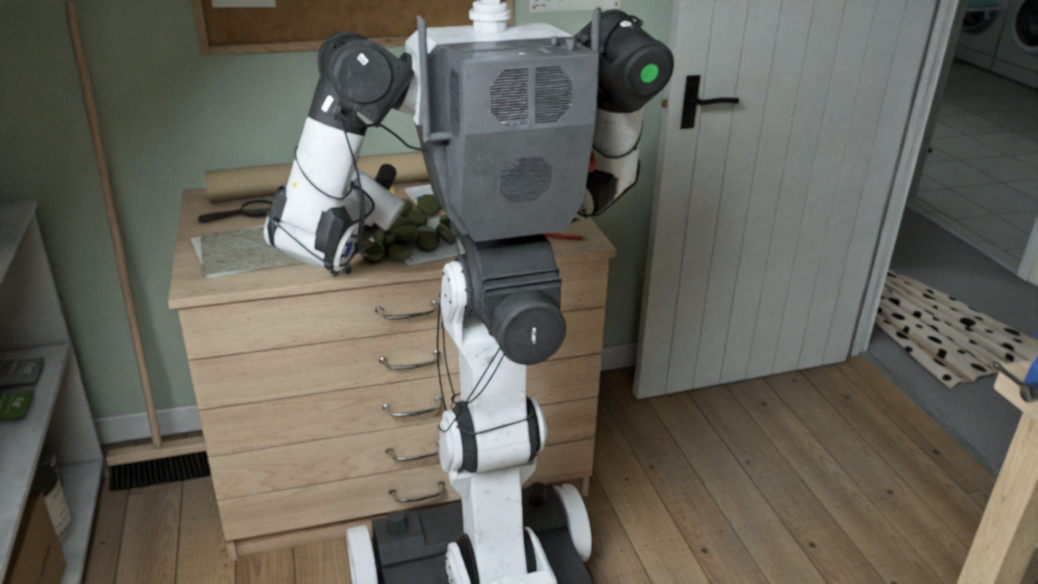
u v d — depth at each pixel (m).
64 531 2.212
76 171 2.236
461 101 1.211
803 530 2.386
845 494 2.512
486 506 1.790
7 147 2.164
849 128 2.596
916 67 2.561
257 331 1.926
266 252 2.002
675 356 2.829
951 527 2.407
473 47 1.254
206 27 2.140
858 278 2.908
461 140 1.242
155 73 2.172
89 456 2.463
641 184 2.708
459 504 2.178
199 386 1.954
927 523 2.418
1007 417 2.839
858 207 2.758
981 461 2.645
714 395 2.912
